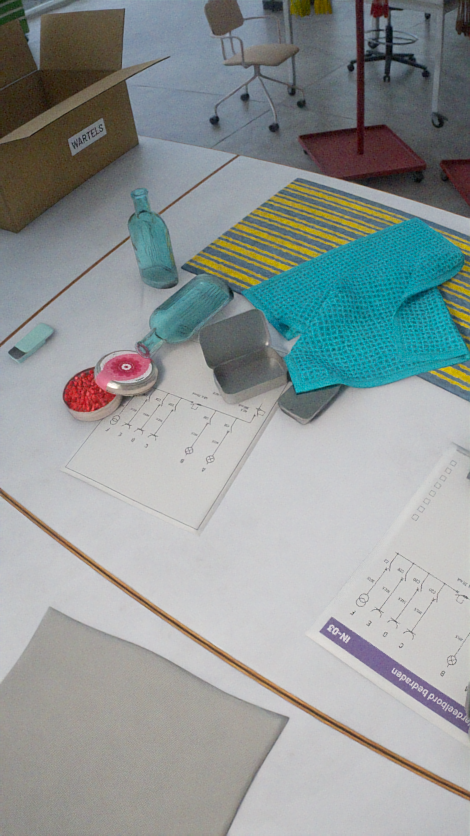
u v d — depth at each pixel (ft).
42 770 1.614
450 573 1.921
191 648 1.864
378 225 3.235
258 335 2.642
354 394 2.481
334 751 1.593
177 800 1.534
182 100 11.817
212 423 2.463
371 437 2.331
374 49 13.325
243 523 2.151
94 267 3.276
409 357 2.540
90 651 1.879
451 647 1.753
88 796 1.554
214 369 2.578
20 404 2.656
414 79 11.716
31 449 2.478
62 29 3.909
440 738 1.568
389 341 2.627
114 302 3.047
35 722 1.723
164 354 2.754
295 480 2.245
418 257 2.963
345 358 2.602
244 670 1.839
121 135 4.092
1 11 16.584
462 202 8.223
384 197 3.447
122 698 1.765
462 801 1.423
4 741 1.679
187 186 3.755
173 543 2.127
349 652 1.790
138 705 1.746
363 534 2.066
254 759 1.601
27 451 2.473
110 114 3.908
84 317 2.999
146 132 10.861
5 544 2.186
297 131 10.184
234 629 1.894
